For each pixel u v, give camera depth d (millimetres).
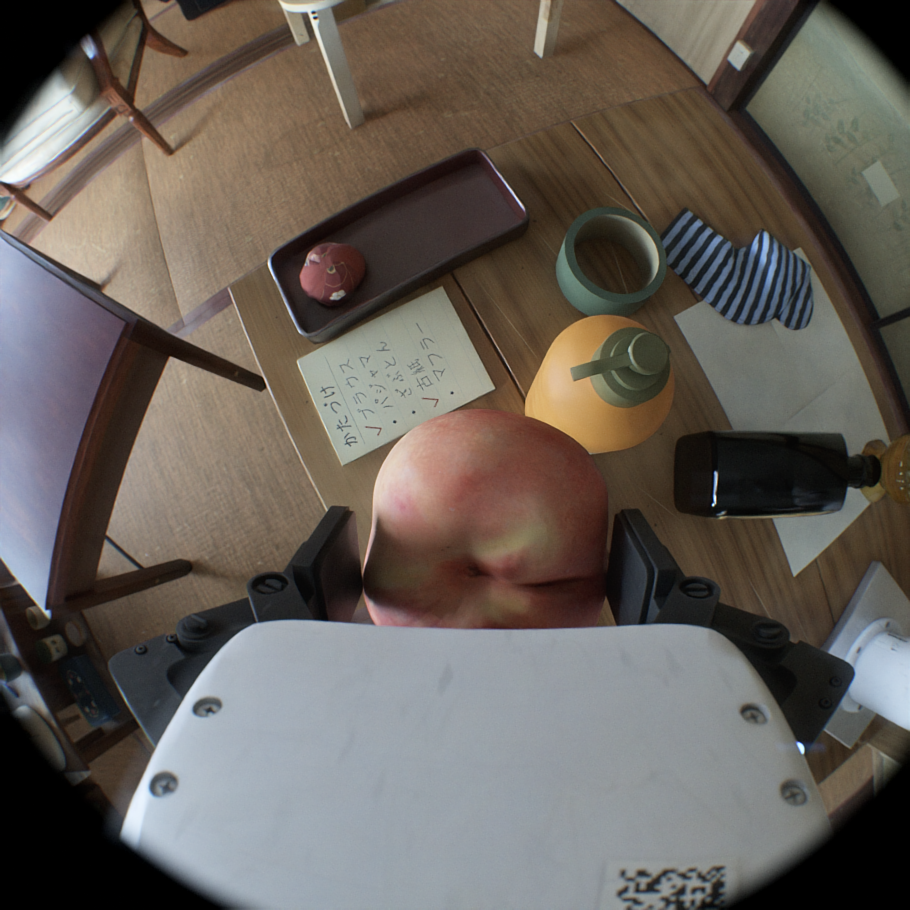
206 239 1190
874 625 393
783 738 50
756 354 448
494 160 466
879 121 734
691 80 1253
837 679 73
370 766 50
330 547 126
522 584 138
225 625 98
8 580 1044
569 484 139
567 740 55
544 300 452
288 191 1201
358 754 52
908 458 344
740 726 54
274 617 96
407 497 140
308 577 115
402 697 65
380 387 439
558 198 462
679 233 457
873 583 406
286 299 420
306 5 707
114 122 1250
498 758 52
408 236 453
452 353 442
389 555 146
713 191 465
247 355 1159
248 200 1200
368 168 1207
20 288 597
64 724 937
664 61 1260
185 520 1120
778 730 52
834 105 851
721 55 1080
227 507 1124
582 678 69
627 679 68
